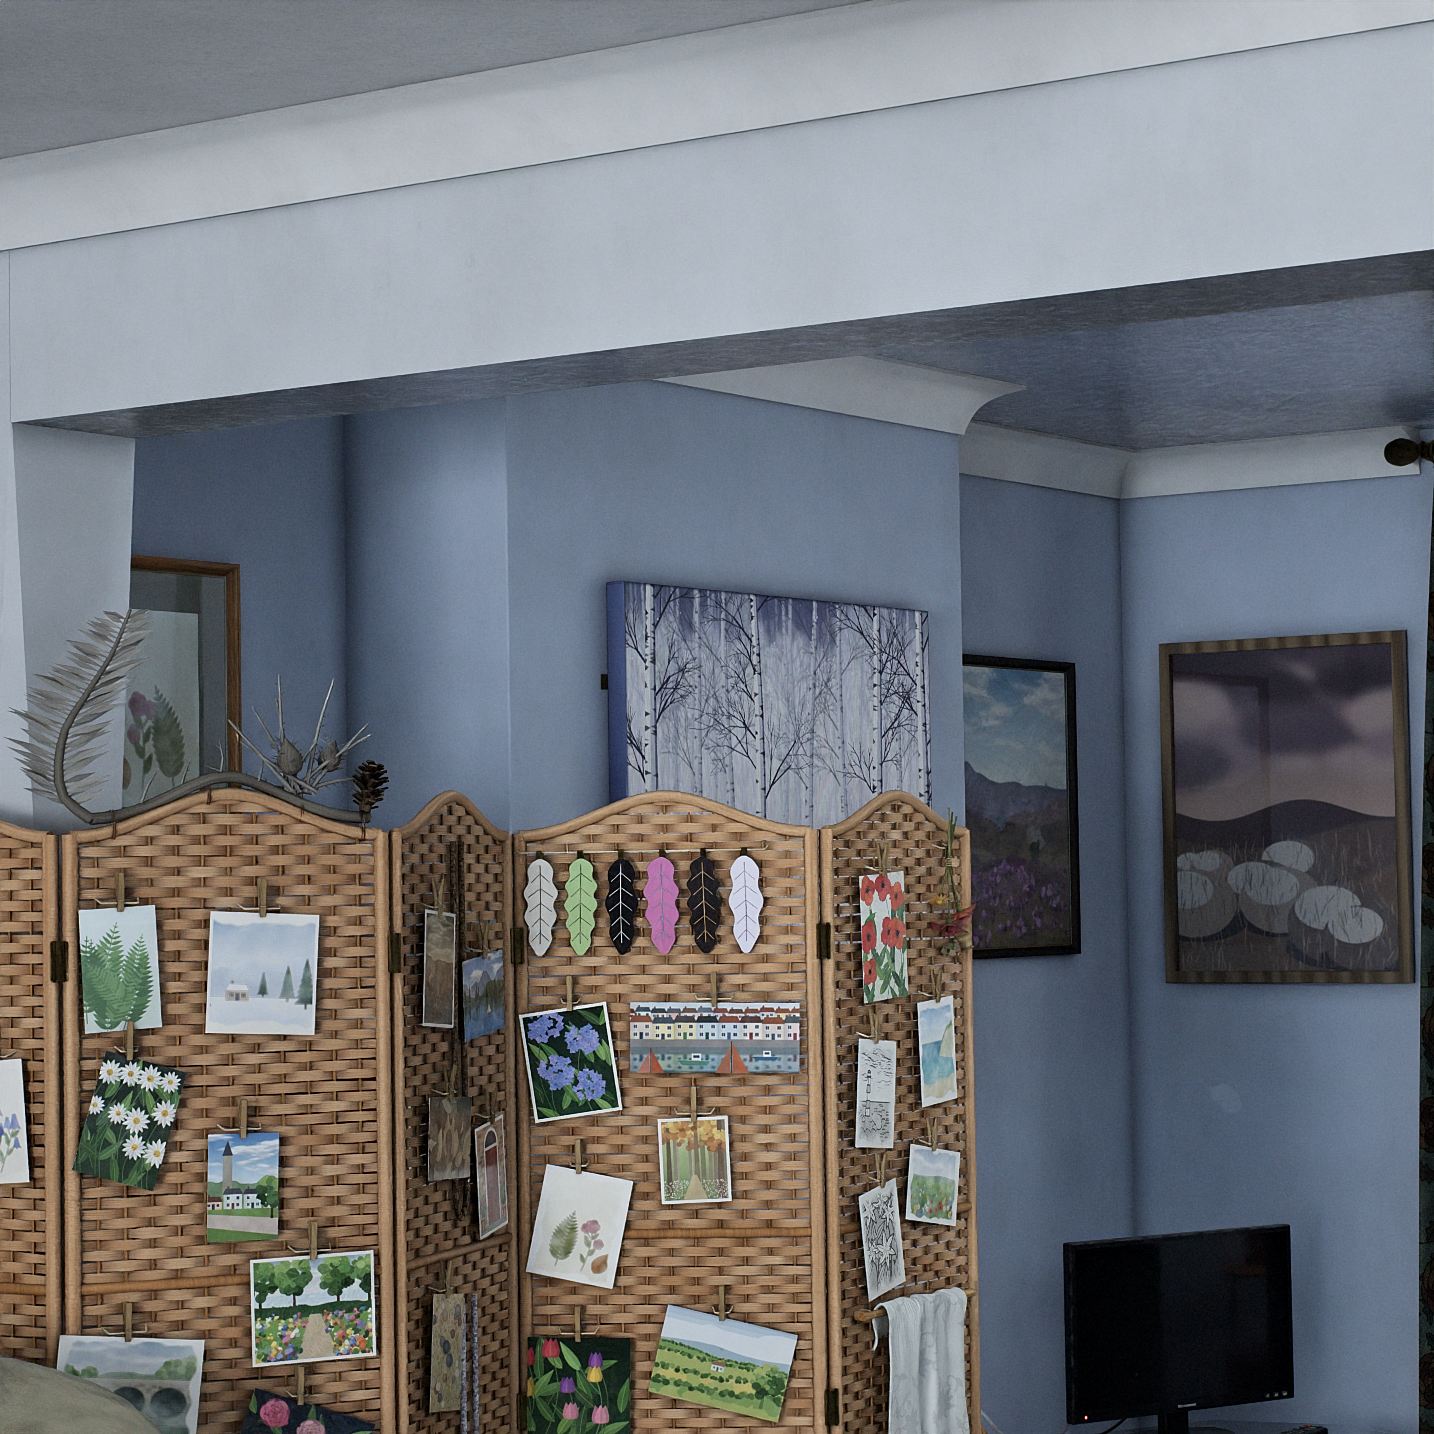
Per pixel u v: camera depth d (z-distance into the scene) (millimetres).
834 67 3722
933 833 5161
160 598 5212
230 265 4238
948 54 3647
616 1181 4863
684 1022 4867
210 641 5296
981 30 3612
